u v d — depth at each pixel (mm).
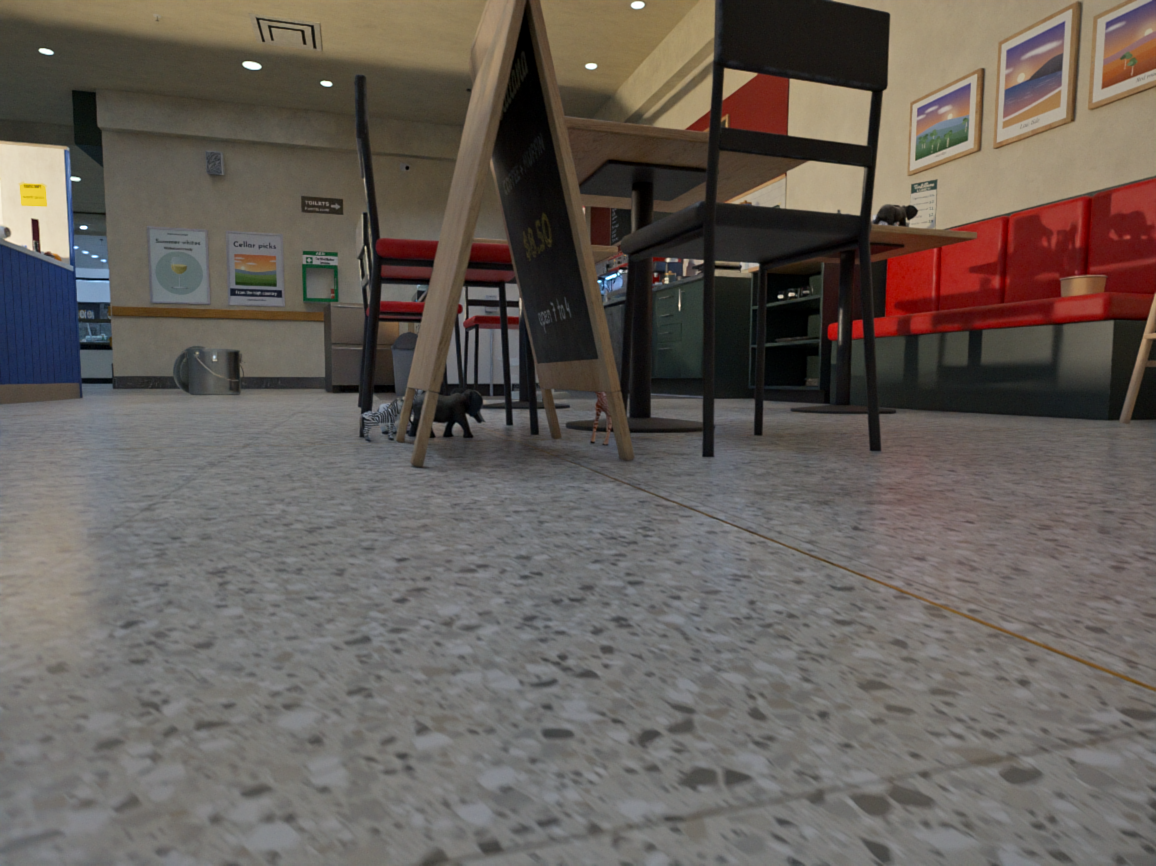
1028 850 221
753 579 520
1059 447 1552
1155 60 2832
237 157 8787
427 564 558
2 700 321
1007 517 758
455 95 8363
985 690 335
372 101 8555
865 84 1376
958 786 256
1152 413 2664
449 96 8394
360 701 321
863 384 3850
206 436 1749
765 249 1602
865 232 1442
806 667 361
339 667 359
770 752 279
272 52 7275
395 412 1660
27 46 7164
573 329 1349
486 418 2577
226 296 8877
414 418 1759
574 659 371
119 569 540
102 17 6580
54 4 6353
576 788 254
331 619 430
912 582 514
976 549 615
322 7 6386
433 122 9250
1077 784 258
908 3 4104
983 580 520
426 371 1242
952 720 306
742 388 5317
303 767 267
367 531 677
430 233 9512
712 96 1300
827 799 248
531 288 1560
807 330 5054
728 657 374
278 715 308
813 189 4982
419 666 361
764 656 376
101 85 8117
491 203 9708
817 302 4493
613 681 344
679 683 342
